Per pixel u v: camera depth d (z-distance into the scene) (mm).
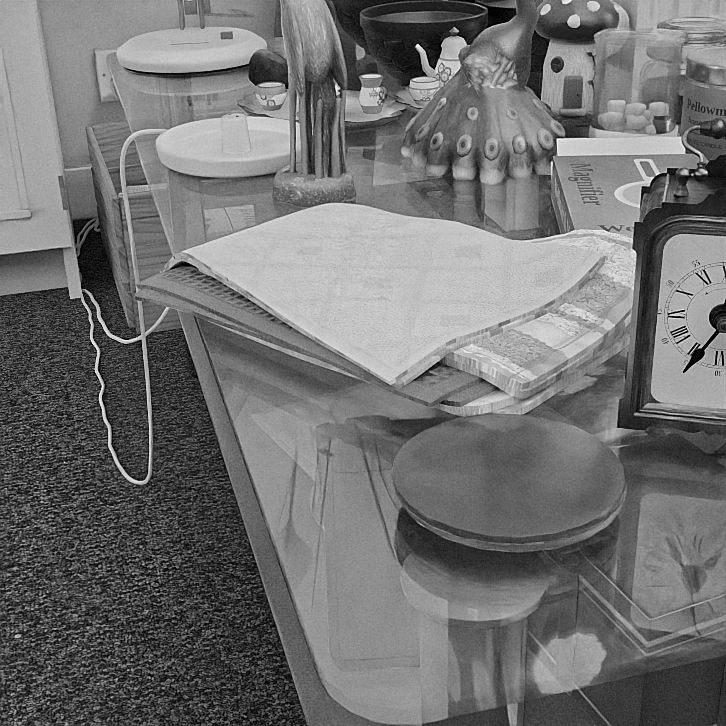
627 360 542
